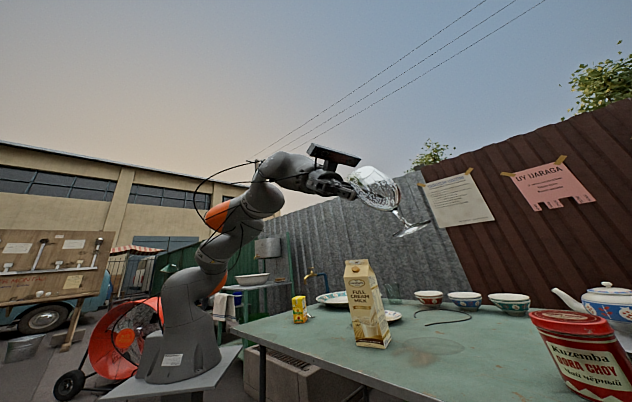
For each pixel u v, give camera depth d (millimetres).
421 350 489
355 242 1881
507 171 1244
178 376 688
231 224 744
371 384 399
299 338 631
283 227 2689
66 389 1512
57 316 3657
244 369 1464
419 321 692
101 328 1783
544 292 1045
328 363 473
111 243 3388
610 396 282
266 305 2332
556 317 343
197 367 737
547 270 1065
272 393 1227
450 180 1444
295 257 2405
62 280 2906
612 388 283
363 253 1816
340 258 1970
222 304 1852
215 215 710
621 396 278
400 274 1566
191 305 819
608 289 522
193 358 732
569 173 1067
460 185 1395
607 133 1012
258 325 802
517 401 307
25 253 2796
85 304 3883
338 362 466
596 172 1021
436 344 514
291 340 620
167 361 714
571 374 312
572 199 1056
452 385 355
